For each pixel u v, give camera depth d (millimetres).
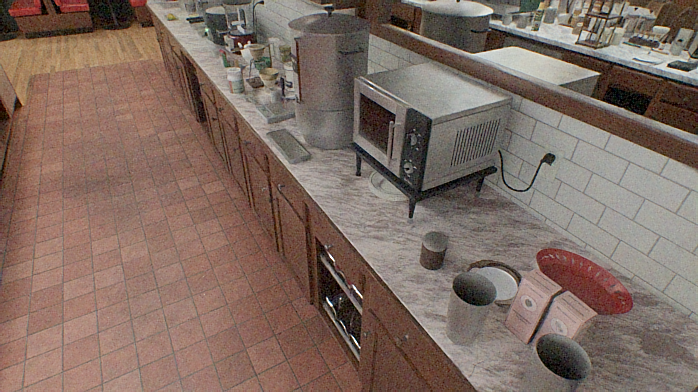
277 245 2297
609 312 996
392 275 1143
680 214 990
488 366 918
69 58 5619
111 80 4931
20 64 5379
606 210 1154
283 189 1804
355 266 1315
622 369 916
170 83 4873
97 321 2063
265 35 3213
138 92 4624
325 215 1365
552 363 834
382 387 1464
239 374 1836
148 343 1961
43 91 4608
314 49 1454
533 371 773
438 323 1012
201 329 2030
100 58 5638
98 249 2494
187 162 3363
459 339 942
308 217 1667
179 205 2876
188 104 3889
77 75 5064
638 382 891
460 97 1210
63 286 2250
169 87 4763
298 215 1746
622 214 1119
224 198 2953
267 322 2070
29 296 2187
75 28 6608
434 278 1136
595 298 1082
